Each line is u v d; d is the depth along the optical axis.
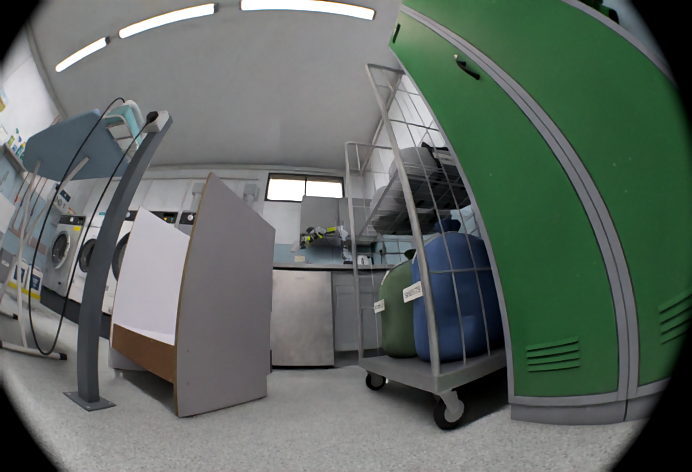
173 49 1.433
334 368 1.625
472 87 0.496
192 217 1.657
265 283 0.976
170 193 2.690
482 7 0.351
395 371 0.576
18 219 0.772
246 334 0.762
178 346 0.462
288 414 0.562
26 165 0.381
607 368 0.111
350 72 1.991
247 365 0.711
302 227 2.461
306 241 2.151
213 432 0.342
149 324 0.798
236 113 2.334
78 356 0.233
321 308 1.780
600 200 0.187
